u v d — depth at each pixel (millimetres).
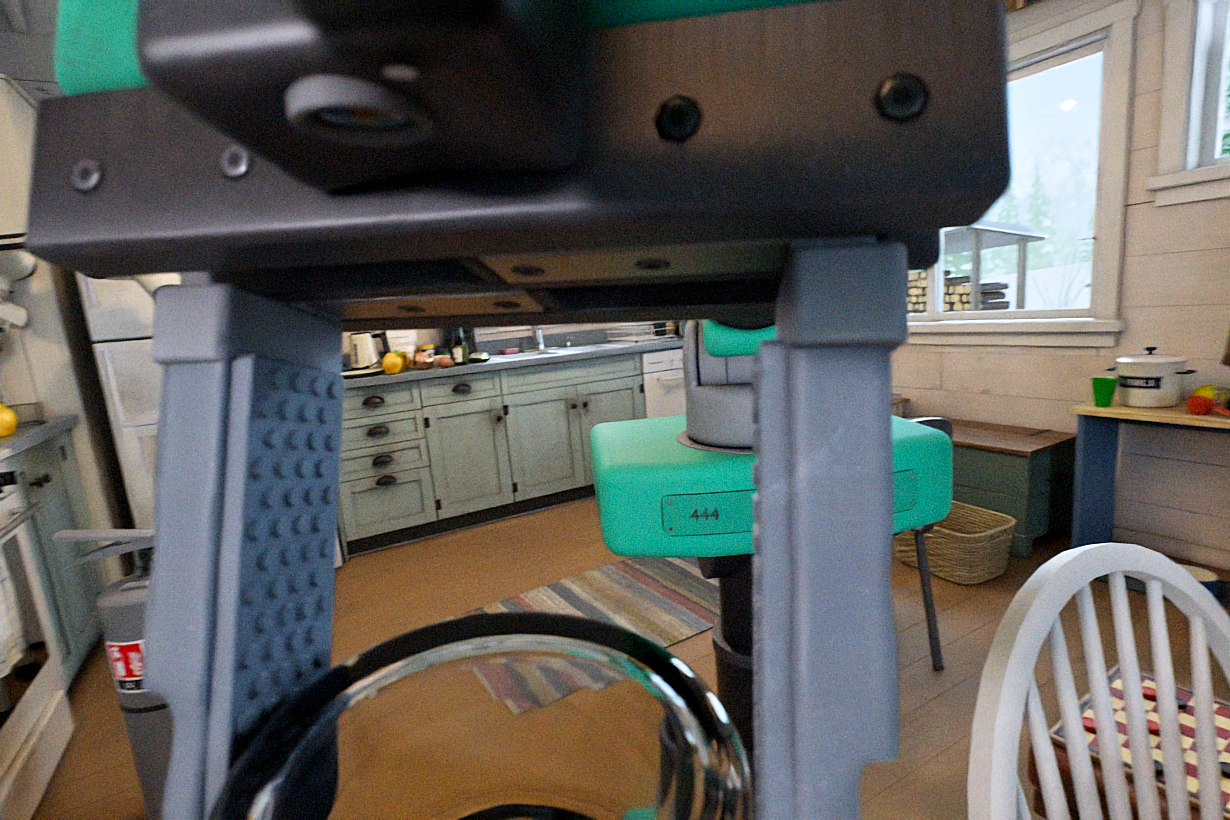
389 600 2676
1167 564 631
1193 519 2413
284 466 89
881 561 67
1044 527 2621
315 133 54
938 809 1392
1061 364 2729
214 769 80
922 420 1615
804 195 59
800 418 69
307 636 94
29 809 1509
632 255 74
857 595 67
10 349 2362
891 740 65
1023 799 497
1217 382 2288
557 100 54
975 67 57
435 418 3289
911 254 77
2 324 2228
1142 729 605
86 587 2367
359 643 2333
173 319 85
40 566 1993
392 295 95
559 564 2907
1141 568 610
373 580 2901
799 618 68
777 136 60
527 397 3530
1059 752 1042
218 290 84
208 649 81
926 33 58
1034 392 2844
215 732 80
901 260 66
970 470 2716
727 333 644
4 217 2312
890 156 58
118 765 1764
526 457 3578
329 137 56
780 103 60
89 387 2622
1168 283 2364
